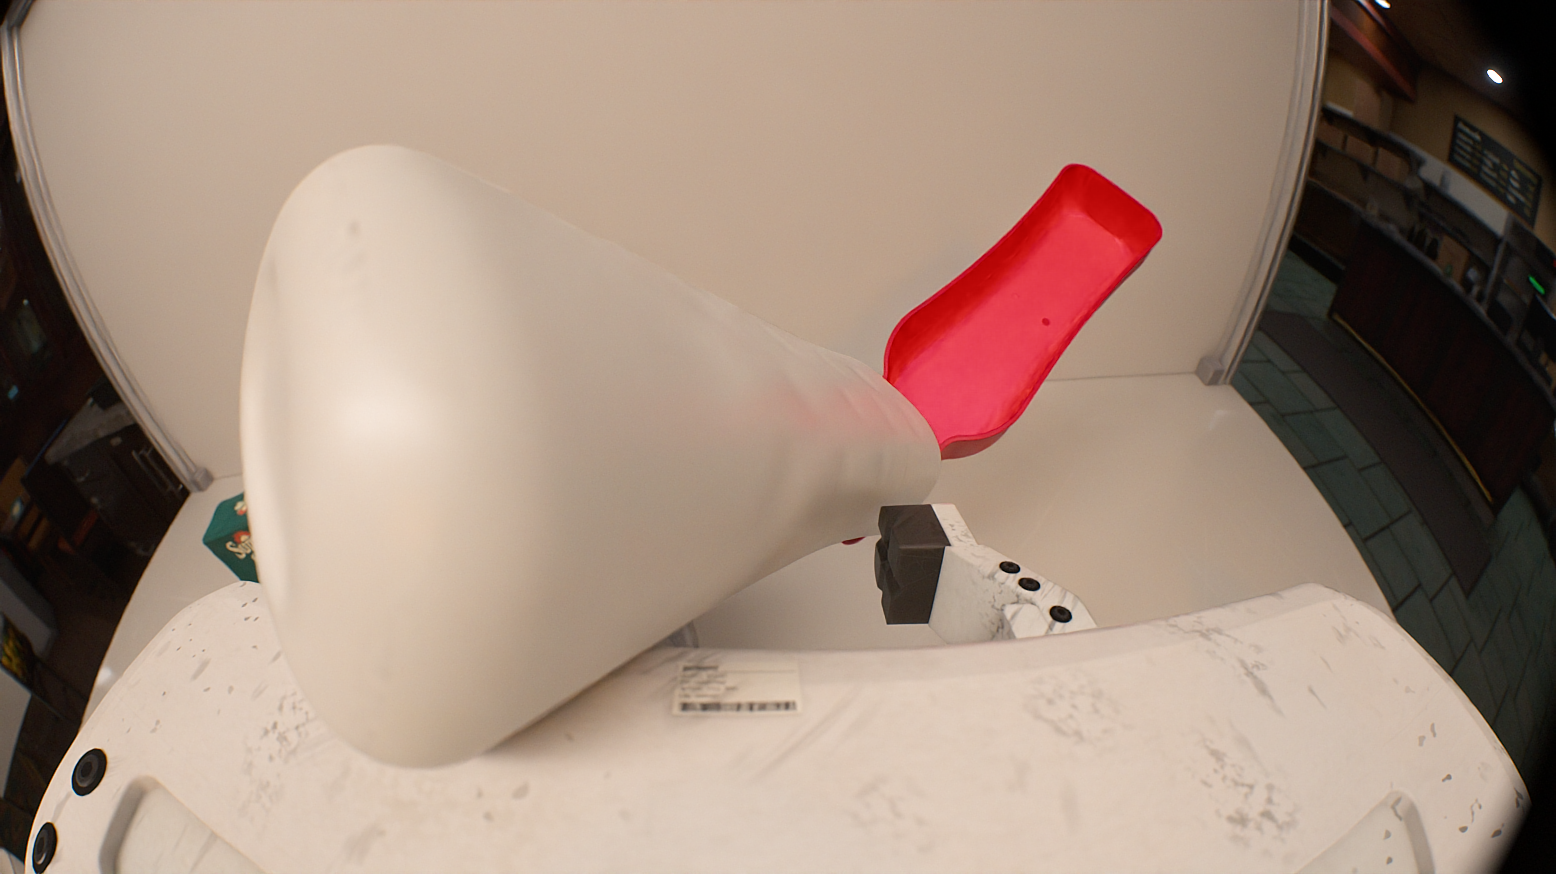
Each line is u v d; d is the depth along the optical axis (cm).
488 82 29.0
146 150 21.9
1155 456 41.2
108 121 16.9
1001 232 39.3
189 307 35.7
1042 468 42.0
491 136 32.0
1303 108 22.3
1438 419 99.7
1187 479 38.5
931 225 39.1
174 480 76.3
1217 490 36.8
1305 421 140.3
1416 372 115.6
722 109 32.4
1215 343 46.9
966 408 20.5
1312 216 293.7
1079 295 20.7
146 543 95.8
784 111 32.6
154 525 88.8
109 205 23.3
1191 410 45.3
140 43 13.7
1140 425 44.5
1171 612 29.7
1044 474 41.5
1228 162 31.0
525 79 29.3
